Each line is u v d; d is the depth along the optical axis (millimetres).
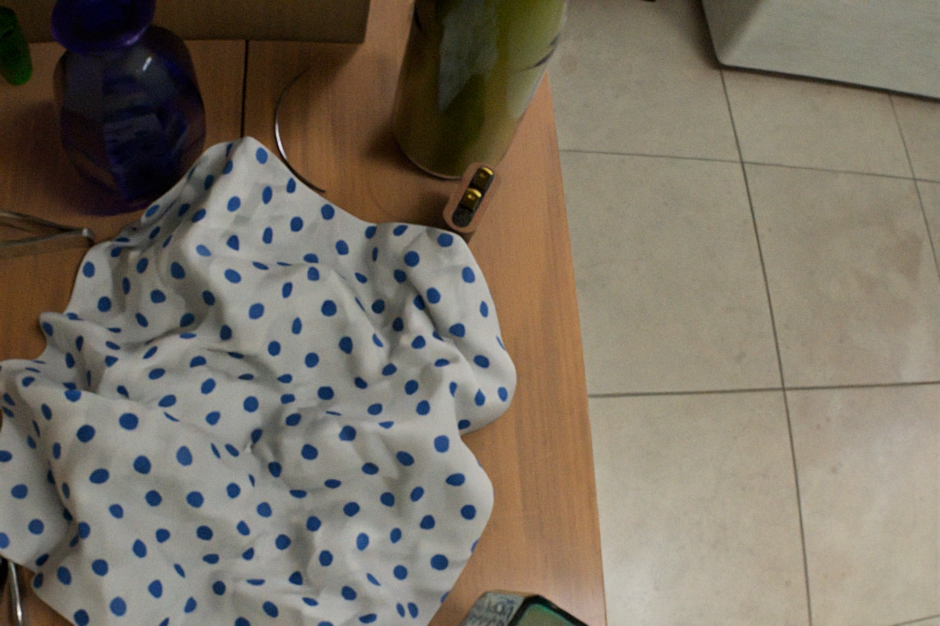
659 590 1190
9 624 349
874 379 1349
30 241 388
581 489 410
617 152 1392
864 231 1434
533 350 427
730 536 1230
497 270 436
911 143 1523
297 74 452
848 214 1439
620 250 1338
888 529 1274
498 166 454
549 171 458
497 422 413
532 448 412
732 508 1243
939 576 1265
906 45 1359
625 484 1229
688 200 1386
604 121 1405
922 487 1306
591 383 1265
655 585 1192
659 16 1499
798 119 1483
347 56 460
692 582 1201
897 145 1513
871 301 1393
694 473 1250
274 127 441
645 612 1178
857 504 1278
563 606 392
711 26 1451
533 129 465
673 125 1427
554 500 407
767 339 1335
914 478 1309
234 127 437
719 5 1414
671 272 1341
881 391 1345
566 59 1432
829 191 1446
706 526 1229
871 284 1404
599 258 1328
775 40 1366
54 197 411
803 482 1274
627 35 1471
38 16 412
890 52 1384
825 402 1320
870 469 1299
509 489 405
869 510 1278
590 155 1381
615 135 1400
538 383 422
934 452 1329
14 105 422
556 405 421
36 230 401
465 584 389
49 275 399
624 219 1355
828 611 1218
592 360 1276
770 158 1443
